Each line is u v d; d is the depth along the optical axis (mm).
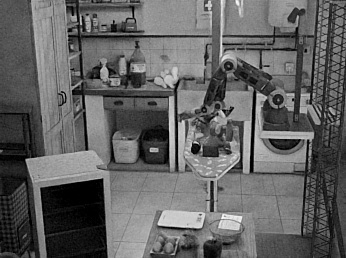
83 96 5402
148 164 5747
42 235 3314
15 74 3822
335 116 3122
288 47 5704
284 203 4882
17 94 3867
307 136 3187
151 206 4851
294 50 5648
